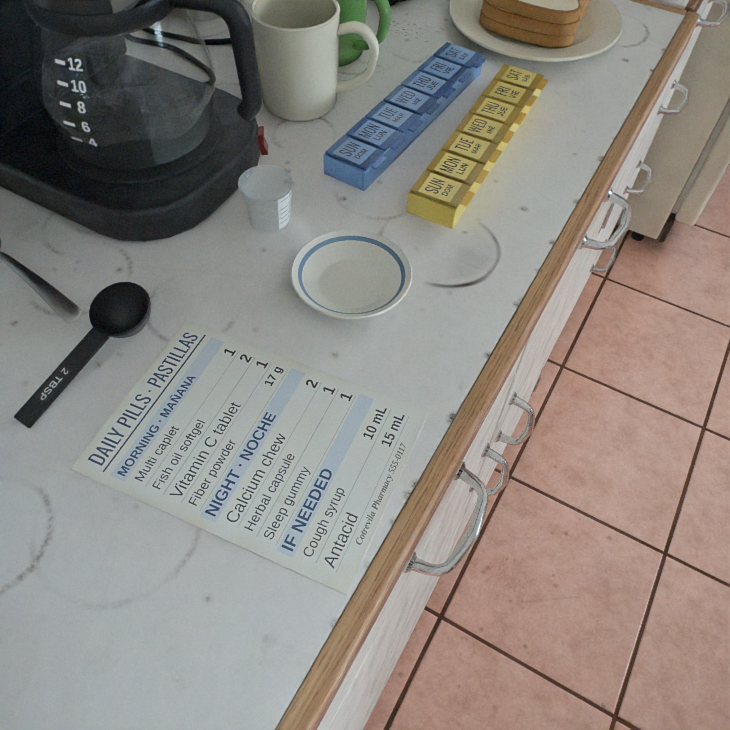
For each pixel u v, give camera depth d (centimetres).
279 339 50.9
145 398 47.4
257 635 38.3
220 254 56.1
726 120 155.5
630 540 138.0
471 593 130.8
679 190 172.7
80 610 38.9
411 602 80.7
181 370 48.9
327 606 39.4
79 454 44.8
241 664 37.4
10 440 45.3
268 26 59.6
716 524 140.5
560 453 149.6
